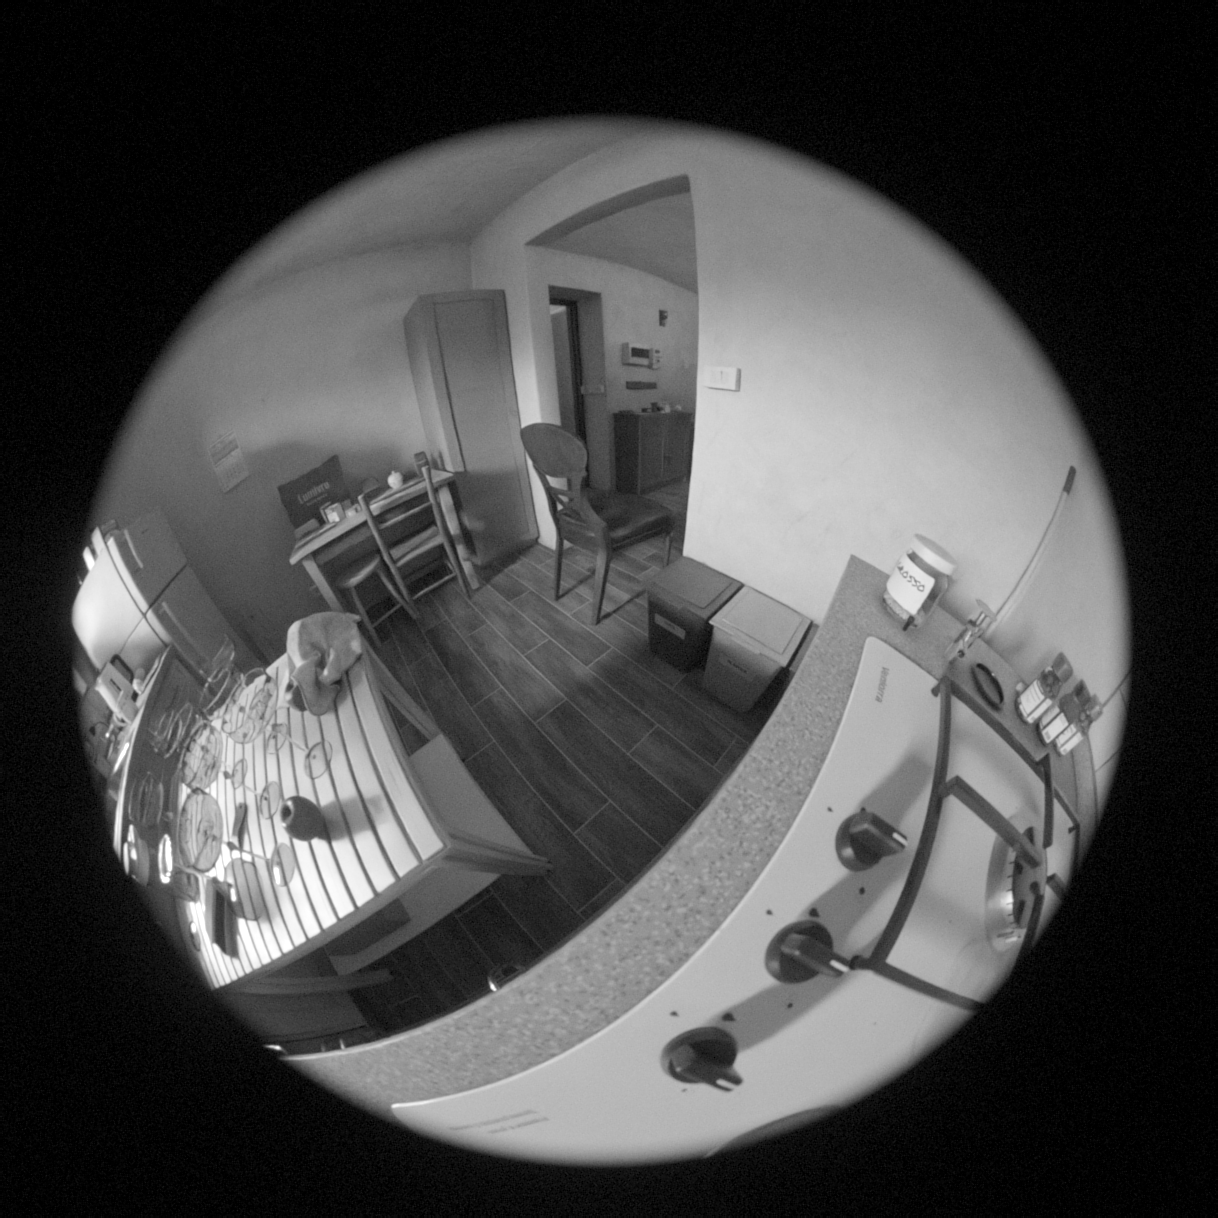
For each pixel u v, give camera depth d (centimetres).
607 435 254.2
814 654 23.2
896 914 6.7
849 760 15.8
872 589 29.7
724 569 119.9
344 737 35.7
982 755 12.1
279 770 29.3
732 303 49.5
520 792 99.0
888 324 24.1
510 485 178.9
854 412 50.1
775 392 63.1
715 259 39.2
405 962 49.4
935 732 15.3
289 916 13.8
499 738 114.5
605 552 131.5
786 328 45.9
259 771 27.8
